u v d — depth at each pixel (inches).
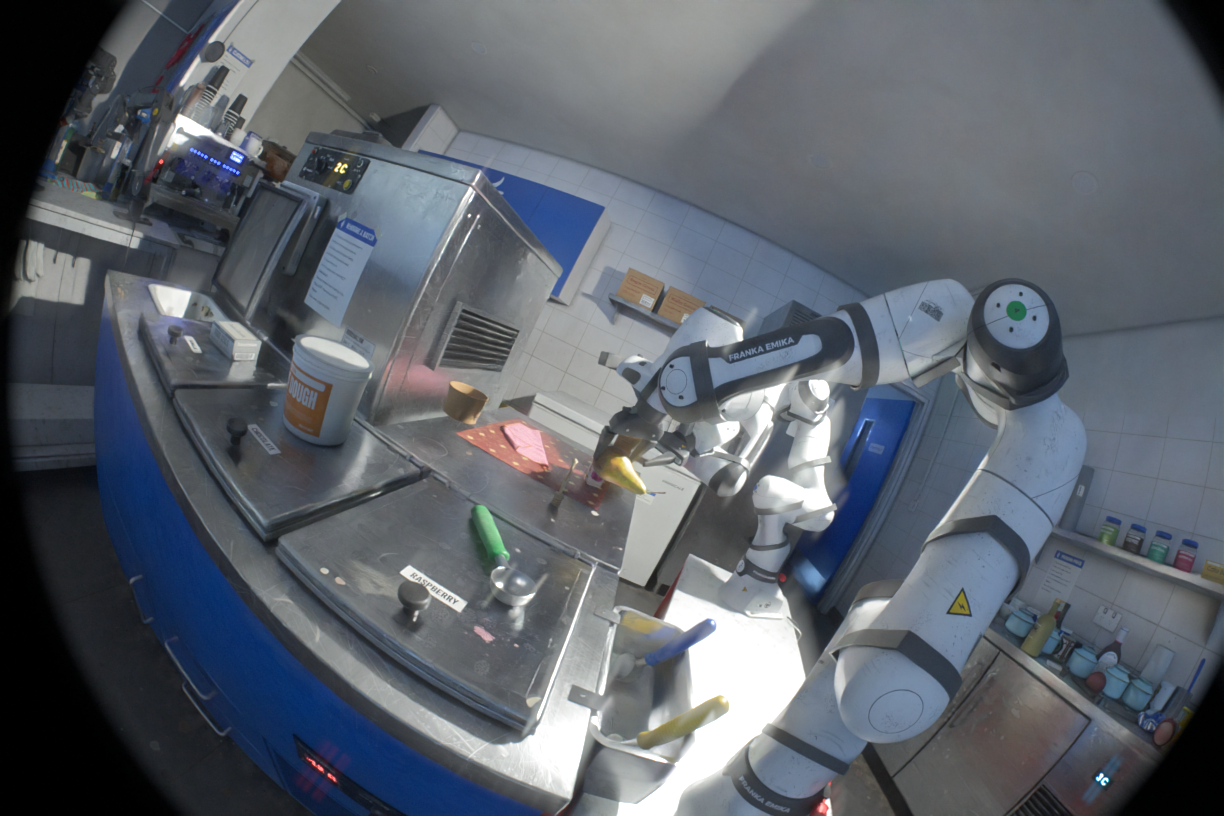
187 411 9.39
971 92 29.78
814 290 110.82
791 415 43.94
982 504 9.52
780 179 78.52
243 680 7.33
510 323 44.67
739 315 111.39
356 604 9.10
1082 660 17.52
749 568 37.91
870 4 27.03
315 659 6.84
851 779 34.46
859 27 31.58
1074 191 28.62
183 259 29.52
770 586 37.47
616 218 113.01
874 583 13.38
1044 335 8.15
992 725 22.59
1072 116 19.68
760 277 111.40
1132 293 30.16
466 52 66.71
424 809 6.95
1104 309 39.68
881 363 15.17
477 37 60.16
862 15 29.40
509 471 31.97
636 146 91.69
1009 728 19.71
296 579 8.94
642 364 25.36
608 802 10.34
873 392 154.48
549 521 26.59
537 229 100.09
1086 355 48.82
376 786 7.03
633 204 112.94
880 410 133.53
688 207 112.42
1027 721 17.92
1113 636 18.82
